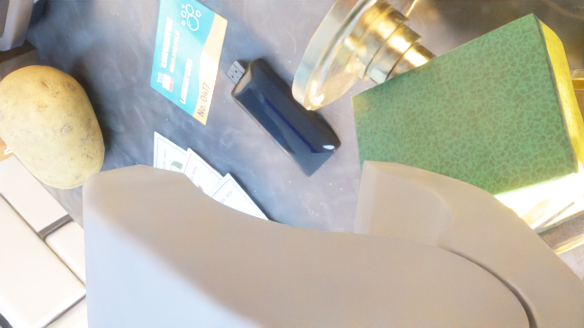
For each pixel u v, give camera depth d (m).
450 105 0.209
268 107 0.355
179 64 0.398
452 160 0.205
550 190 0.192
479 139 0.199
